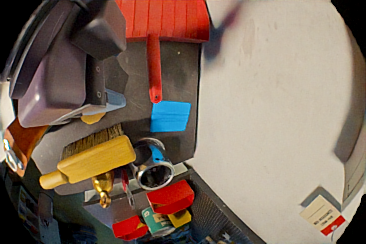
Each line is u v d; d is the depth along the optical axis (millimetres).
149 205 452
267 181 211
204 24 221
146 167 245
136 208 421
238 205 302
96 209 318
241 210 293
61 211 923
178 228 596
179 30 231
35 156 143
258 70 184
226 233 298
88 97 54
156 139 334
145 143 302
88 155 187
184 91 315
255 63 184
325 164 97
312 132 120
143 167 247
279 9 92
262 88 188
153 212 431
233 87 246
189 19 226
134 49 211
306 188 127
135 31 190
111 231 1717
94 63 59
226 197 349
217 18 211
